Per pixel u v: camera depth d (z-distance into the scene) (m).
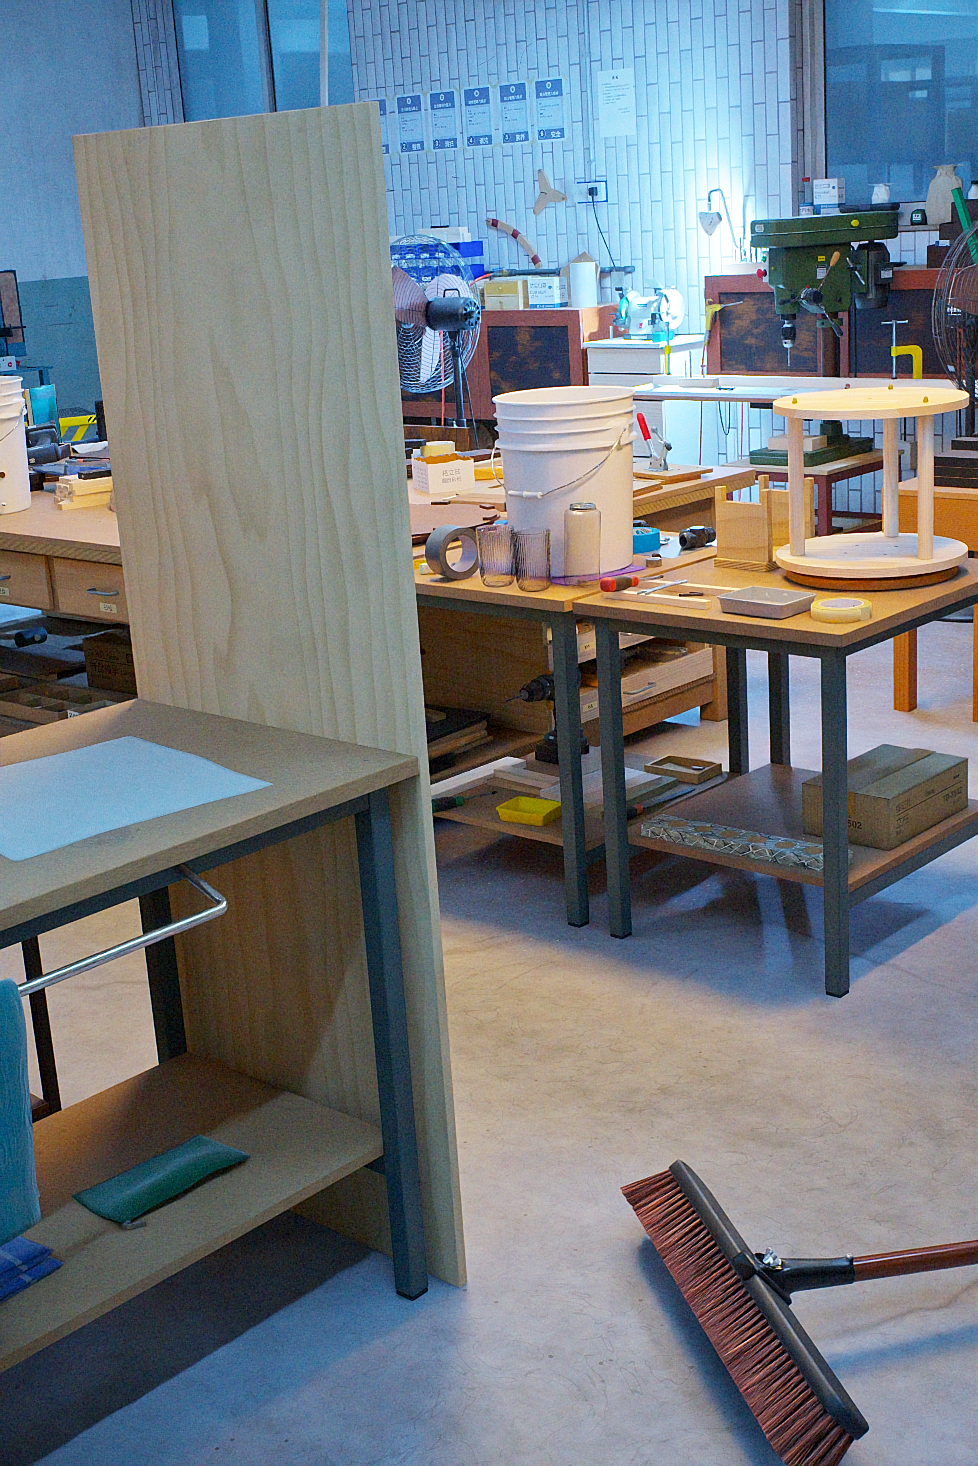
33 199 10.596
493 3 9.133
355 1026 2.696
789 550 3.820
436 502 4.795
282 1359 2.545
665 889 4.154
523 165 9.254
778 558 3.763
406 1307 2.646
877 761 3.872
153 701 2.830
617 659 3.742
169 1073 2.871
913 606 3.484
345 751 2.505
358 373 2.362
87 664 5.643
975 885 4.062
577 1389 2.441
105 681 5.607
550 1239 2.795
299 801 2.314
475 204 9.522
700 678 5.317
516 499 3.934
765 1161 2.977
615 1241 2.778
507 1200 2.911
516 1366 2.497
